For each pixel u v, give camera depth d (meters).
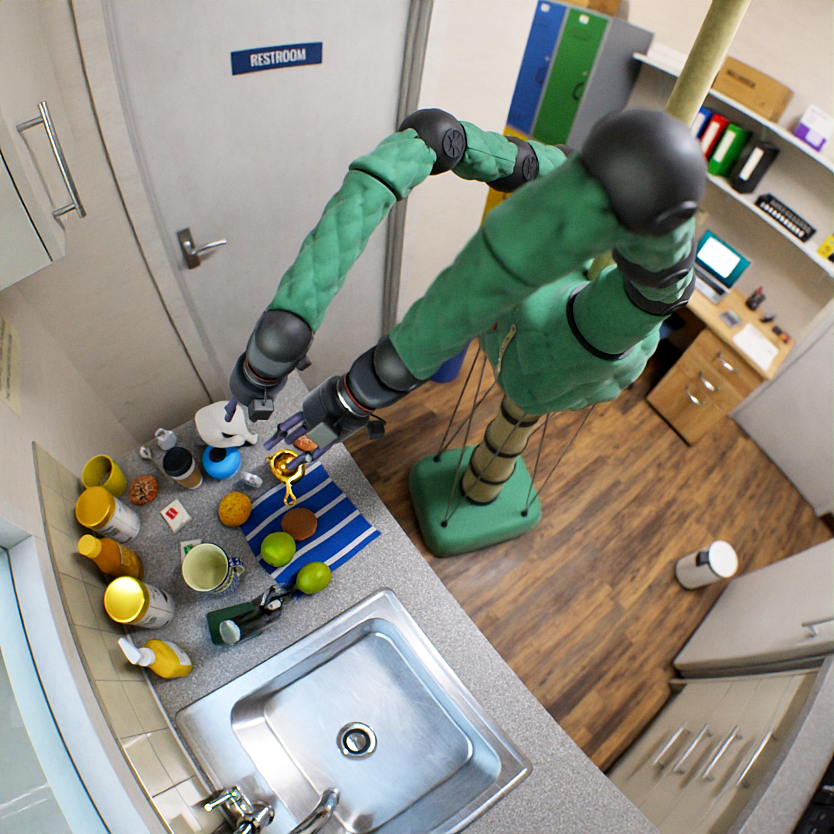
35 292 0.736
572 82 1.849
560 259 0.302
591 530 1.907
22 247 0.318
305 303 0.478
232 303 1.344
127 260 0.892
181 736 0.522
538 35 1.809
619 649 1.601
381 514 0.854
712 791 0.762
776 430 2.300
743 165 1.755
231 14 0.641
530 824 0.550
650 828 0.554
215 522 0.765
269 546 0.707
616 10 1.678
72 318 0.870
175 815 0.356
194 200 0.974
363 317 1.895
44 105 0.251
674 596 1.779
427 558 1.698
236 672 0.618
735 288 2.127
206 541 0.739
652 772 1.031
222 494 0.801
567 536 1.869
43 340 0.785
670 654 1.613
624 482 2.095
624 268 0.445
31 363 0.678
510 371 0.879
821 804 0.535
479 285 0.338
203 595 0.680
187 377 1.344
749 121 1.598
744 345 1.799
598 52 1.638
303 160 1.112
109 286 0.901
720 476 2.243
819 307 1.781
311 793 0.613
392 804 0.650
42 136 0.338
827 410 1.963
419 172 0.497
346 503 0.850
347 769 0.678
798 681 0.896
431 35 0.927
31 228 0.314
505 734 0.646
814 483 2.189
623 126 0.234
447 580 1.660
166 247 0.992
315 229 0.471
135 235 0.861
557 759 0.630
